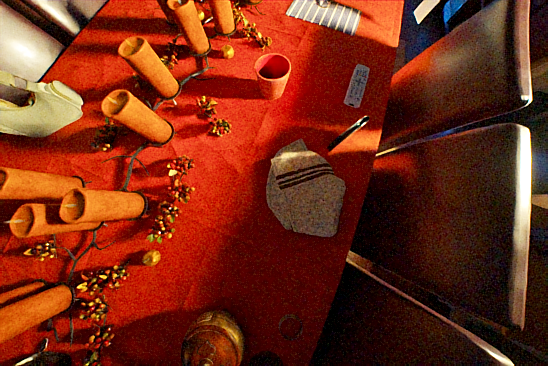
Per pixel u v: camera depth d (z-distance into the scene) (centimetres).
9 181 24.7
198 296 37.8
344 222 41.2
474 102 30.0
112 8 57.1
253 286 38.4
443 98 37.0
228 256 39.6
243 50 51.3
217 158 44.2
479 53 30.7
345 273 45.3
